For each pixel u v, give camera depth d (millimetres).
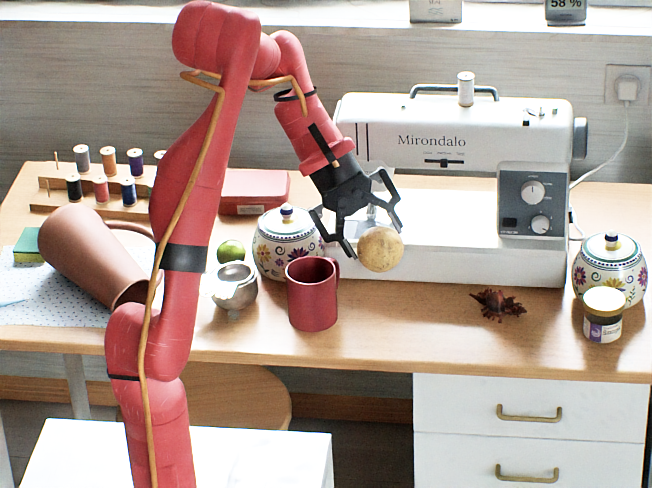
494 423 2693
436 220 2803
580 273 2685
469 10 3114
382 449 3563
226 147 2200
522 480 2708
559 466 2725
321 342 2677
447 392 2670
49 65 3257
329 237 2564
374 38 3122
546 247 2721
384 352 2648
